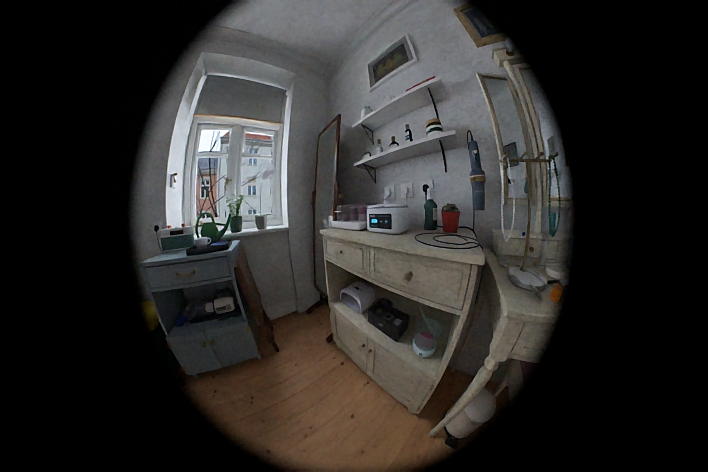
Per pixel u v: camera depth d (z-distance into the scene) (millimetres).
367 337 493
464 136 434
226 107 703
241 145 959
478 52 222
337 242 604
